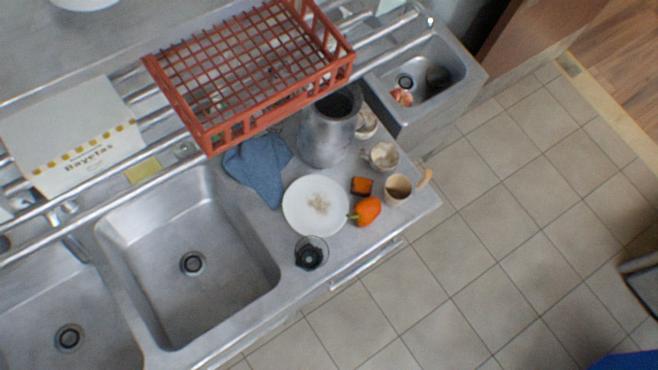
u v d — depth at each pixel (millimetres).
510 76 2697
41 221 1468
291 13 1183
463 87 1826
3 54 715
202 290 1693
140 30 755
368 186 1598
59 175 922
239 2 801
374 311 2358
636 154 2843
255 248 1657
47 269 1544
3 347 1564
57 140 888
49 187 934
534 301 2462
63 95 921
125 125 925
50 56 722
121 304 1409
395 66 1974
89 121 908
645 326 2479
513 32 2076
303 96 1063
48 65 717
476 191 2646
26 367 1551
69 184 966
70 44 733
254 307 1446
